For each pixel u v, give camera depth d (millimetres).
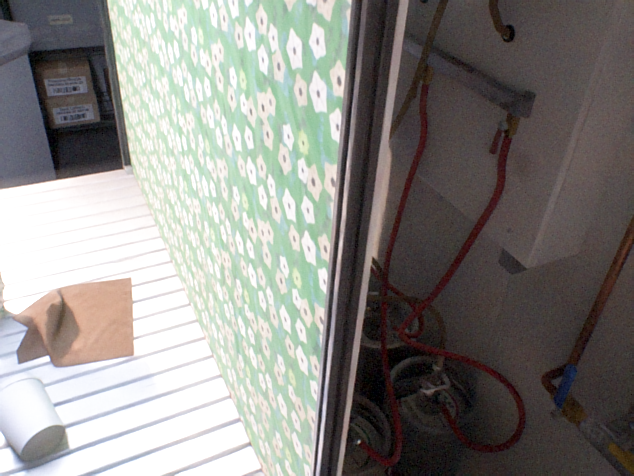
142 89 1142
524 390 1238
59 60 3163
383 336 1322
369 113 352
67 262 1248
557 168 877
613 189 934
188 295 1163
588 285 1021
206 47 672
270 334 682
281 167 532
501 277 1230
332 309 442
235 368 902
